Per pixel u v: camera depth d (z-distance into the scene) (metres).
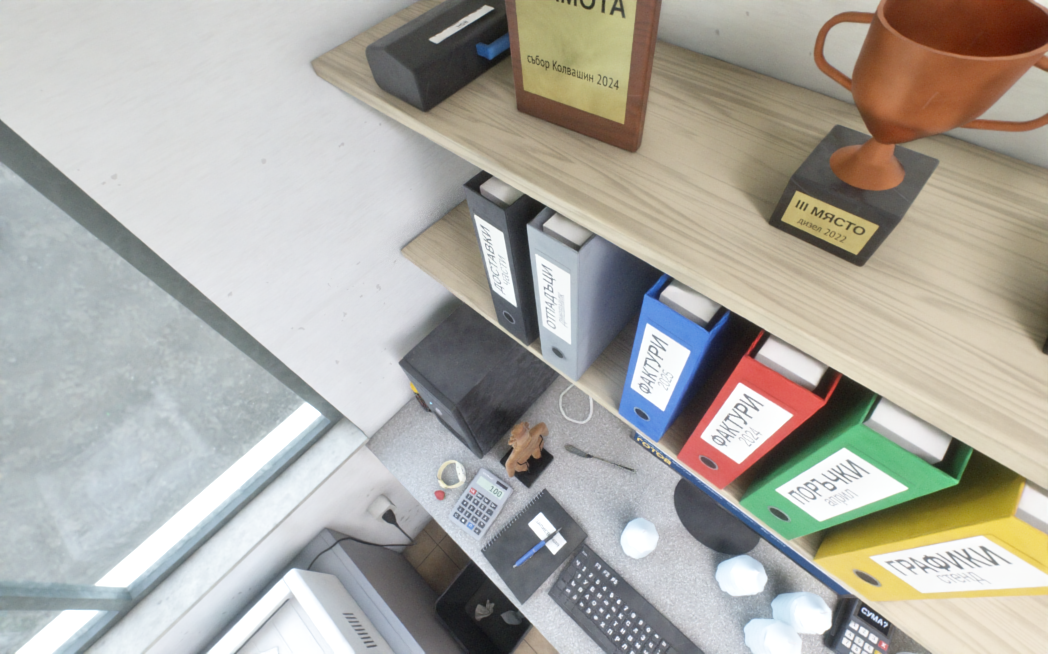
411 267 1.024
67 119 0.489
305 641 1.033
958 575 0.412
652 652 0.958
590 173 0.457
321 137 0.708
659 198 0.431
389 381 1.200
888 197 0.336
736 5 0.494
